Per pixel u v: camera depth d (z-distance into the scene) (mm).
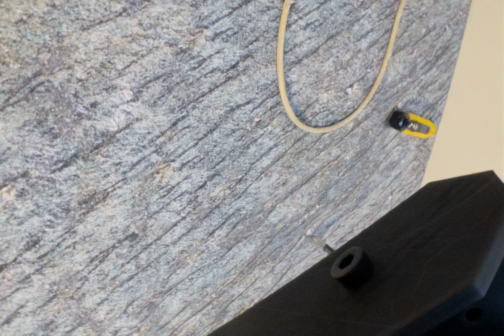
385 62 473
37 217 281
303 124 421
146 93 299
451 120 645
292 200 473
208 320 468
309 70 401
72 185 290
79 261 320
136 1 264
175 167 345
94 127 283
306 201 493
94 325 358
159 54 292
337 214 556
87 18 248
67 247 308
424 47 529
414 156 646
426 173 702
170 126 325
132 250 352
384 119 534
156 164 331
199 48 311
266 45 352
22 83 238
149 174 331
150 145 320
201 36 308
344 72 438
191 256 403
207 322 469
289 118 411
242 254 456
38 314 314
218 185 386
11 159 253
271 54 360
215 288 450
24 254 285
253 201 429
